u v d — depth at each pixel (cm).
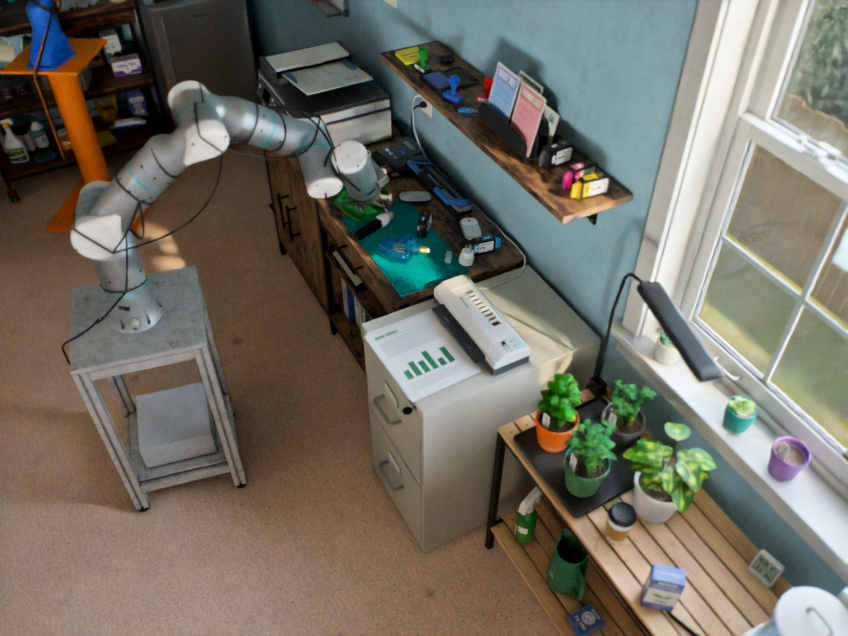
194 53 379.1
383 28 282.9
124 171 183.3
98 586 238.2
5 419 285.6
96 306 226.3
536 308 226.6
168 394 262.8
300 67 288.7
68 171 407.4
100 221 186.2
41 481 266.0
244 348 313.8
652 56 164.6
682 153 164.3
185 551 247.6
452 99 217.1
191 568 243.3
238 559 245.8
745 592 173.1
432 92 221.8
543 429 194.0
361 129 280.5
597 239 206.6
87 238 187.6
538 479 195.2
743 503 187.9
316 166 206.7
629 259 196.8
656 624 167.7
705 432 190.1
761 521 183.9
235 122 187.9
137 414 256.3
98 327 219.9
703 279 188.1
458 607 235.0
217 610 233.3
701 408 186.3
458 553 248.3
